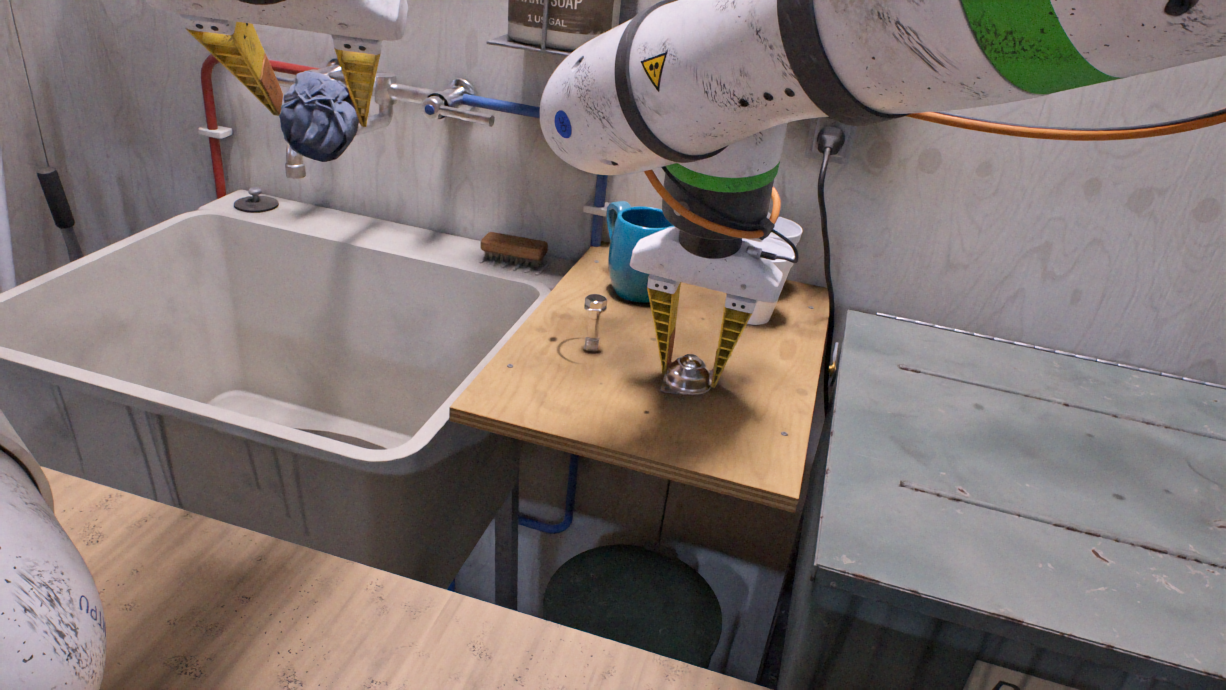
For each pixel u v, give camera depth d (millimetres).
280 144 1378
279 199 1406
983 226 1109
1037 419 935
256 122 1373
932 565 714
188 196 1484
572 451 839
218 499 958
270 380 1437
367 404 1395
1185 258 1055
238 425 868
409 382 1352
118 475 995
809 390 955
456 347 1299
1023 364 1045
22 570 312
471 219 1335
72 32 1400
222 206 1358
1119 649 653
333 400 1413
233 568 622
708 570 1515
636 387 926
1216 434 936
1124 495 827
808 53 424
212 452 917
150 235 1244
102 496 674
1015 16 337
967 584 698
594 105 586
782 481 805
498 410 863
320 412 1430
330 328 1356
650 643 1235
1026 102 1029
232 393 1457
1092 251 1083
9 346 1058
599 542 1564
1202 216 1028
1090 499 816
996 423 920
